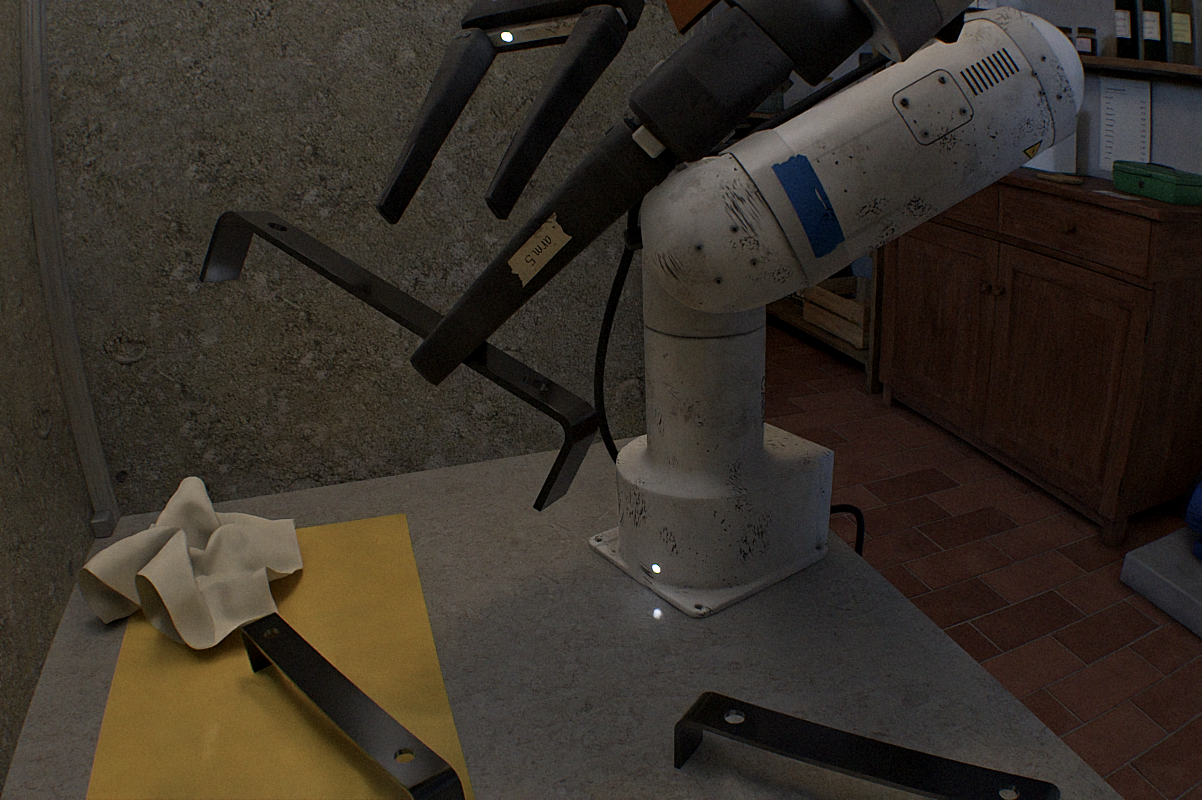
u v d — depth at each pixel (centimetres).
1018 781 33.5
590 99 70.5
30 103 53.5
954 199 40.6
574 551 63.5
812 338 376.0
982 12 40.6
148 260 63.3
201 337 67.1
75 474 63.0
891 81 38.6
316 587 59.1
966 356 246.6
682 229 41.7
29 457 52.9
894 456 258.7
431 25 64.2
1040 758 39.2
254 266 66.6
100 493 66.8
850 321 332.9
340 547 64.6
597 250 75.5
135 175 60.5
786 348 364.4
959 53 37.7
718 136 24.9
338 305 70.1
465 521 68.4
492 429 78.3
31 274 56.3
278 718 45.5
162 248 63.4
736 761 42.2
